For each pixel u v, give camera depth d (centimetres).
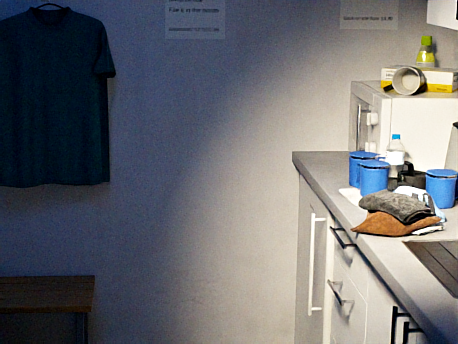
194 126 351.4
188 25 343.2
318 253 317.9
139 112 348.4
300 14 346.4
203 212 358.6
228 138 353.5
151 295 363.5
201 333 368.6
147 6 340.7
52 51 333.6
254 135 354.2
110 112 347.4
